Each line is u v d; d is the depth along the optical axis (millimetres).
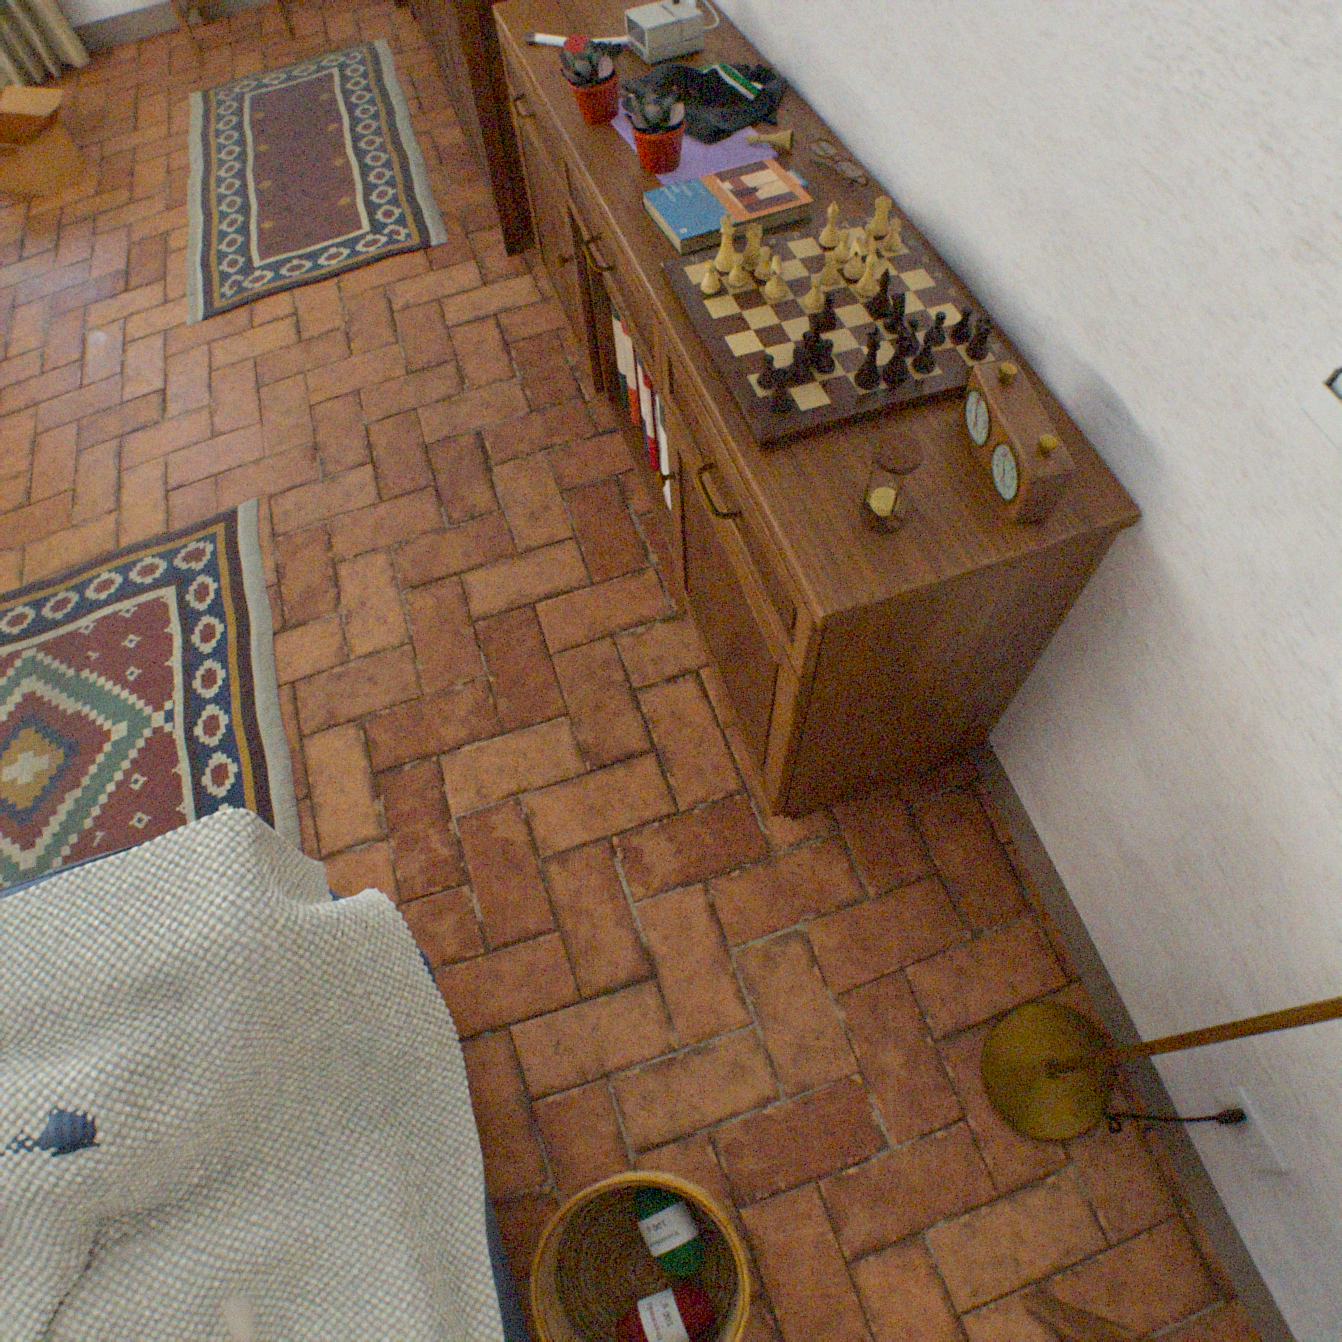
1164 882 1174
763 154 1357
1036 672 1365
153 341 2452
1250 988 1041
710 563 1429
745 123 1397
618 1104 1455
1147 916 1240
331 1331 846
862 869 1621
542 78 1526
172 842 850
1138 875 1236
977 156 1060
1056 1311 1134
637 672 1838
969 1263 1303
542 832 1690
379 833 1705
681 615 1897
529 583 1955
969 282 1186
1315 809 859
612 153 1386
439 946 1597
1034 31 878
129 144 3039
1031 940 1539
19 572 2073
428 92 3021
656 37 1481
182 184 2860
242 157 2897
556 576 1959
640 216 1296
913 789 1687
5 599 2028
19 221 2852
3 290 2657
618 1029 1514
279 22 3439
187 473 2184
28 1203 724
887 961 1541
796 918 1588
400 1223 909
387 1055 967
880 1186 1368
